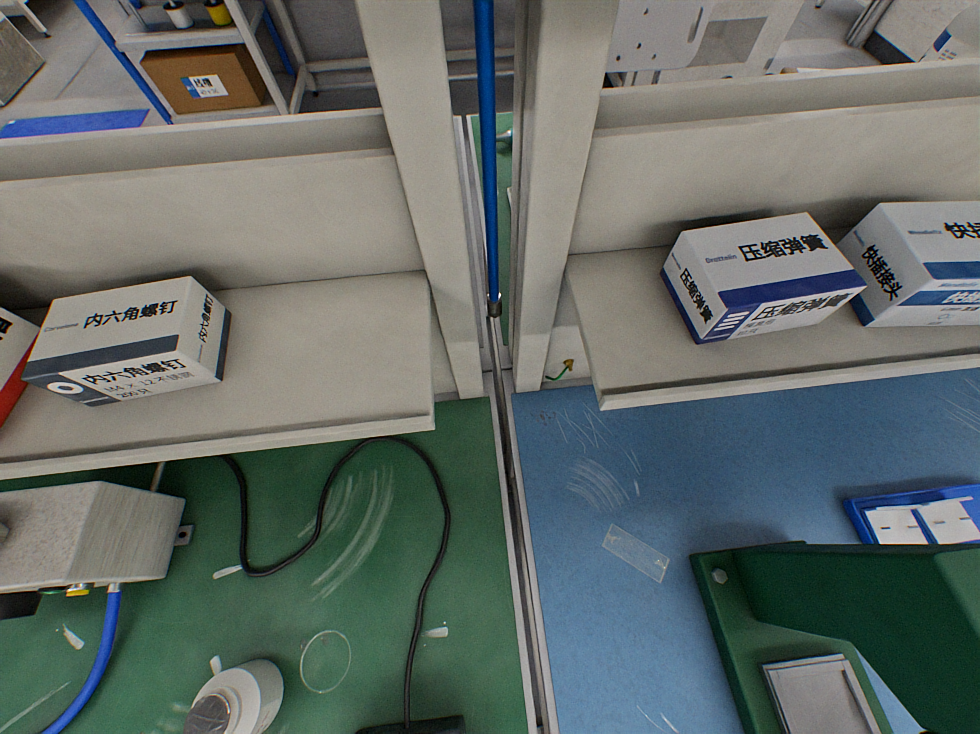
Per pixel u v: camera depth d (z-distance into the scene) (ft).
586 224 1.073
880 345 0.997
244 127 0.905
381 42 0.618
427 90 0.687
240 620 1.511
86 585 1.323
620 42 4.403
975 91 1.032
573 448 1.813
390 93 0.685
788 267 0.917
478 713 1.364
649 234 1.135
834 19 9.475
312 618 1.509
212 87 7.010
